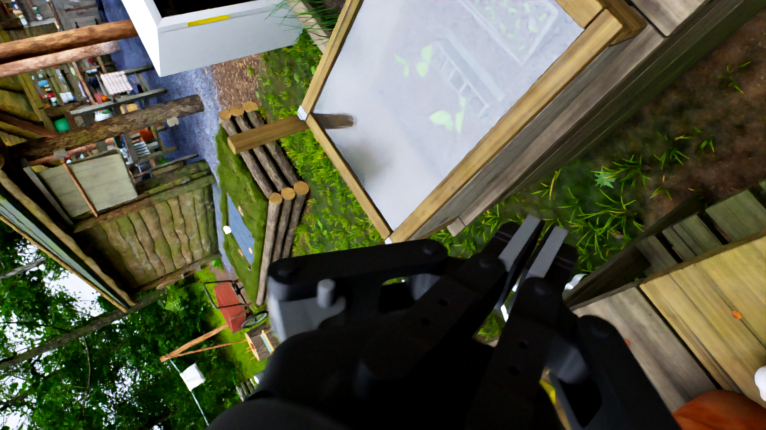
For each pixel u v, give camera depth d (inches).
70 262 280.54
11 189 176.49
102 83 263.66
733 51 40.31
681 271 17.83
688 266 17.58
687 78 44.11
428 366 4.30
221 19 83.03
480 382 3.83
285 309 5.05
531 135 31.28
